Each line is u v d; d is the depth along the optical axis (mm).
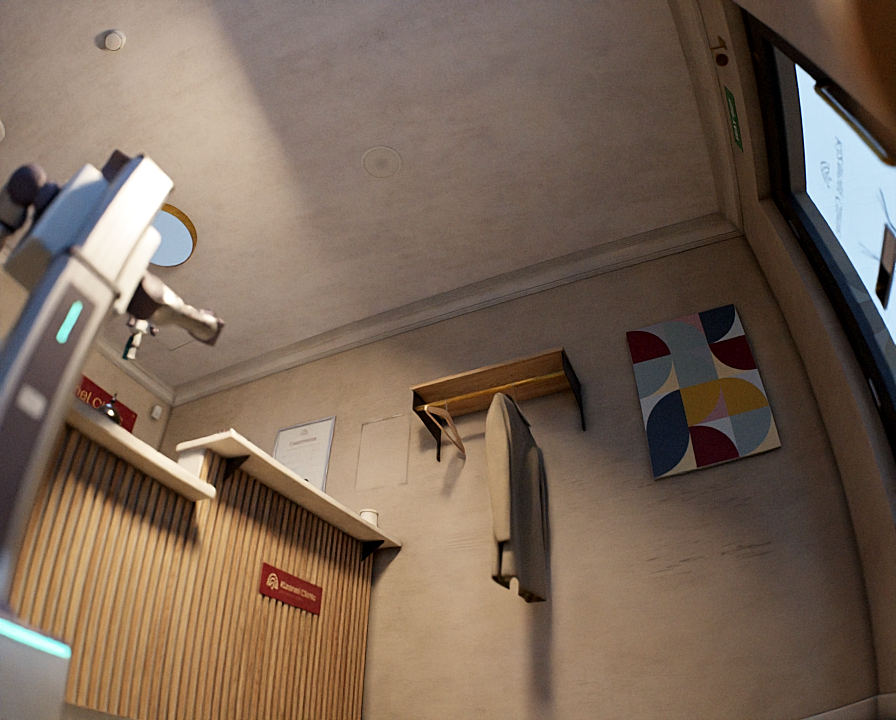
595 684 1770
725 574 1778
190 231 2803
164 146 2402
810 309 1753
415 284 3192
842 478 1694
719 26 1545
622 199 2628
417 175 2587
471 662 2041
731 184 2390
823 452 1818
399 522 2602
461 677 2018
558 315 2876
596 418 2435
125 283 1106
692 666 1639
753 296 2366
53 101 2086
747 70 1585
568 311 2860
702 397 2211
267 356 3757
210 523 1702
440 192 2666
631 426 2329
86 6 1702
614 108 2216
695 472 2069
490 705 1894
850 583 1490
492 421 2058
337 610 2166
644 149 2375
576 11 1854
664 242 2767
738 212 2488
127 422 3685
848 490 1626
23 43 1770
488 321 3084
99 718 1073
